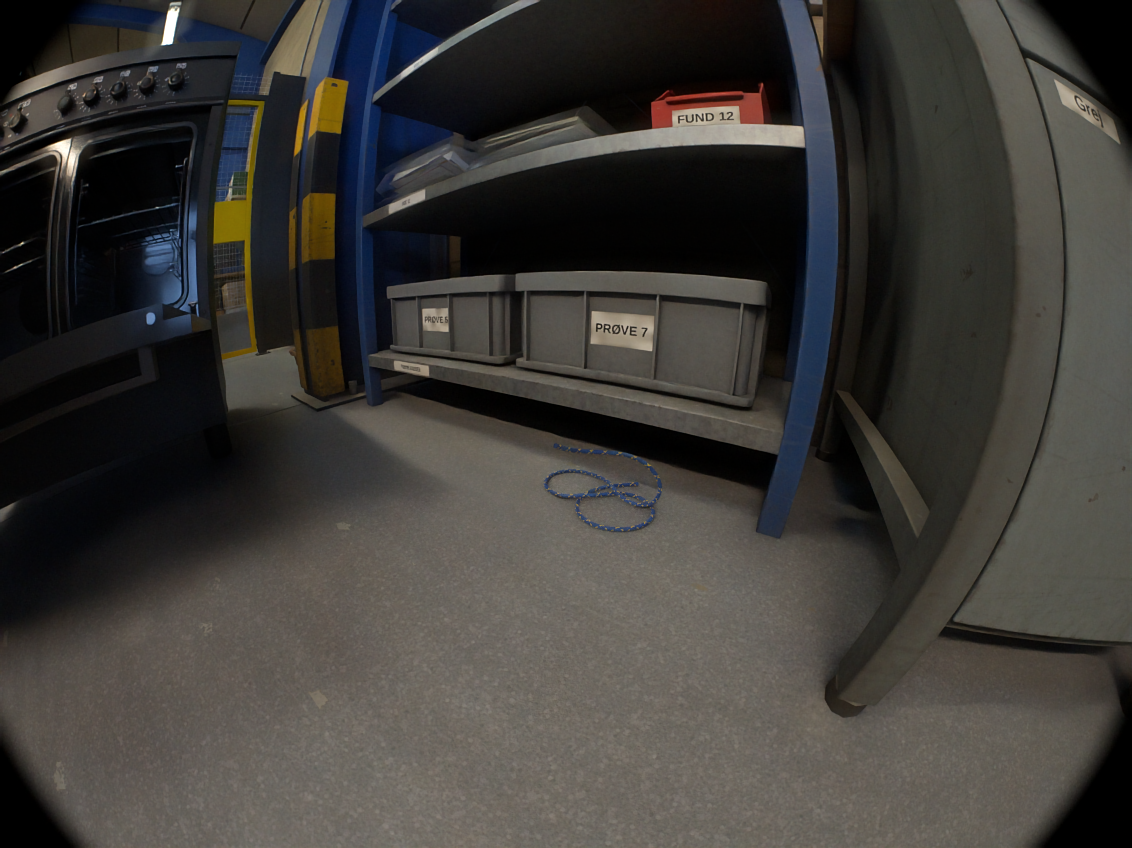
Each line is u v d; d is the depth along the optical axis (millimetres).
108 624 142
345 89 607
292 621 255
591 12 348
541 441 694
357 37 586
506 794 149
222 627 219
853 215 443
